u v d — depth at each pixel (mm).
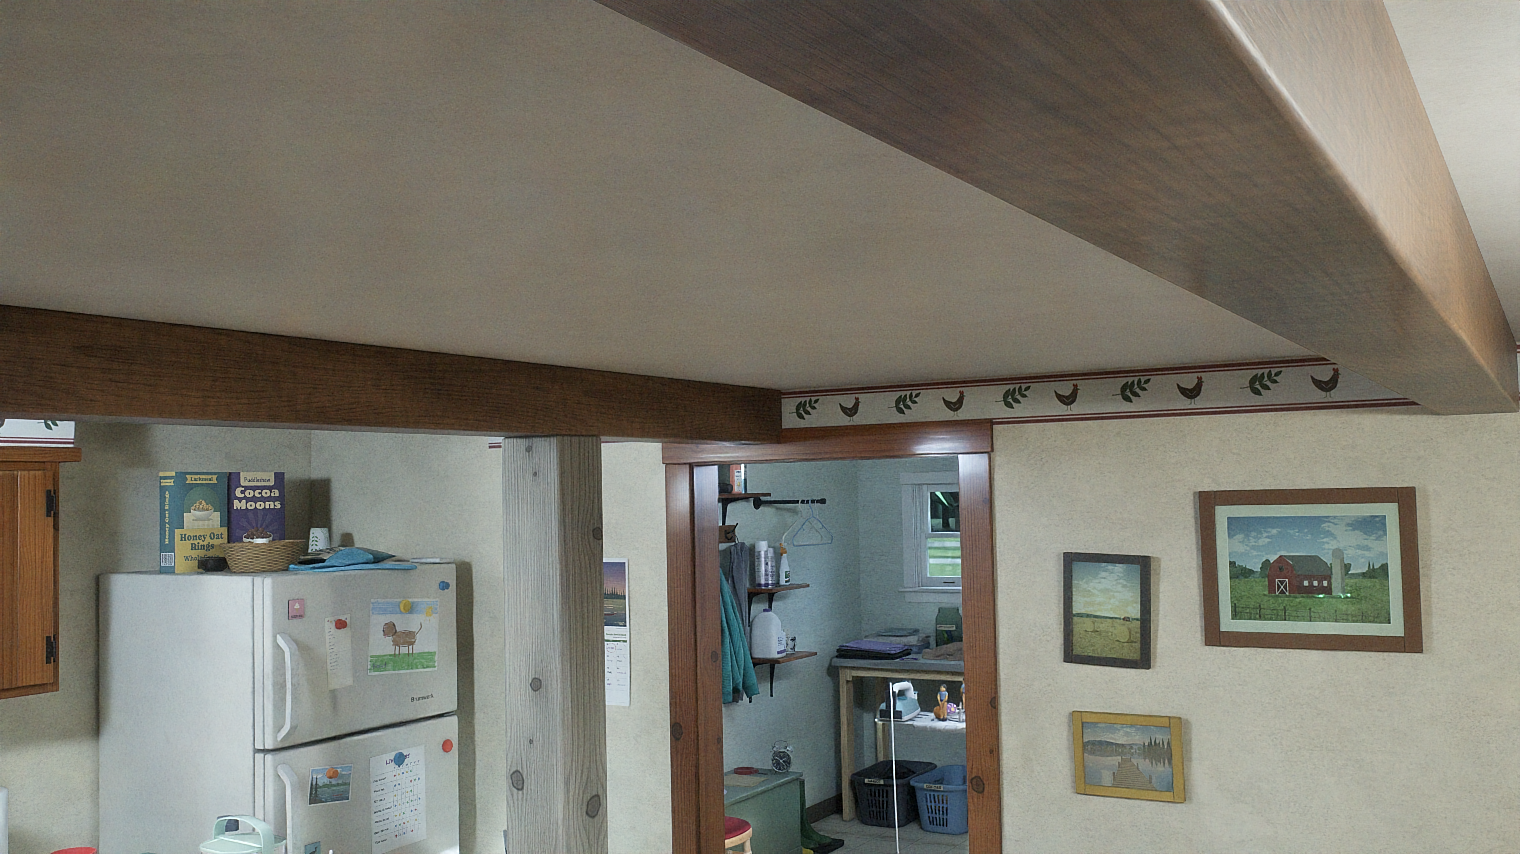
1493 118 1105
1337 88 621
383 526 4561
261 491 4238
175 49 868
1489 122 1117
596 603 3044
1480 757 2936
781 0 385
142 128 1047
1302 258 849
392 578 4027
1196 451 3250
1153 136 544
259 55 883
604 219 1427
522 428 2860
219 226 1420
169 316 2080
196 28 831
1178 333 2619
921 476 8149
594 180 1251
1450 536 2977
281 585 3680
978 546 3497
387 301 1975
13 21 812
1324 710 3094
